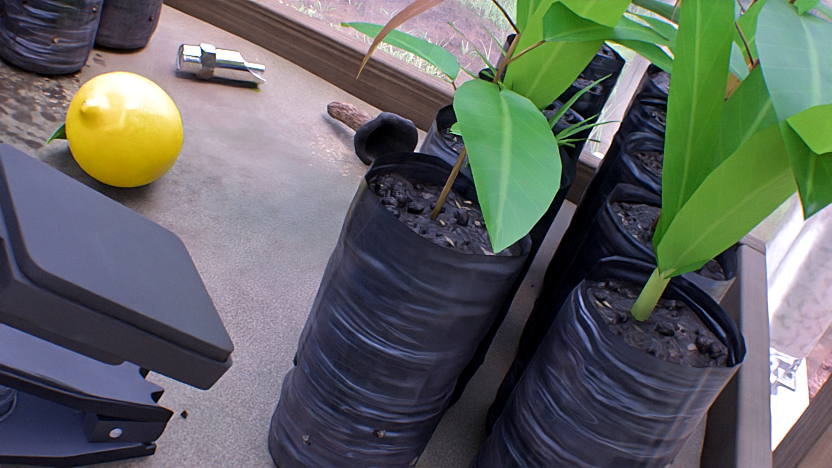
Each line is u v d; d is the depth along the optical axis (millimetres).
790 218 1949
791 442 855
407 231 331
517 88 401
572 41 372
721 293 405
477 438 478
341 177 648
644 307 351
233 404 432
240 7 774
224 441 412
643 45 492
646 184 465
